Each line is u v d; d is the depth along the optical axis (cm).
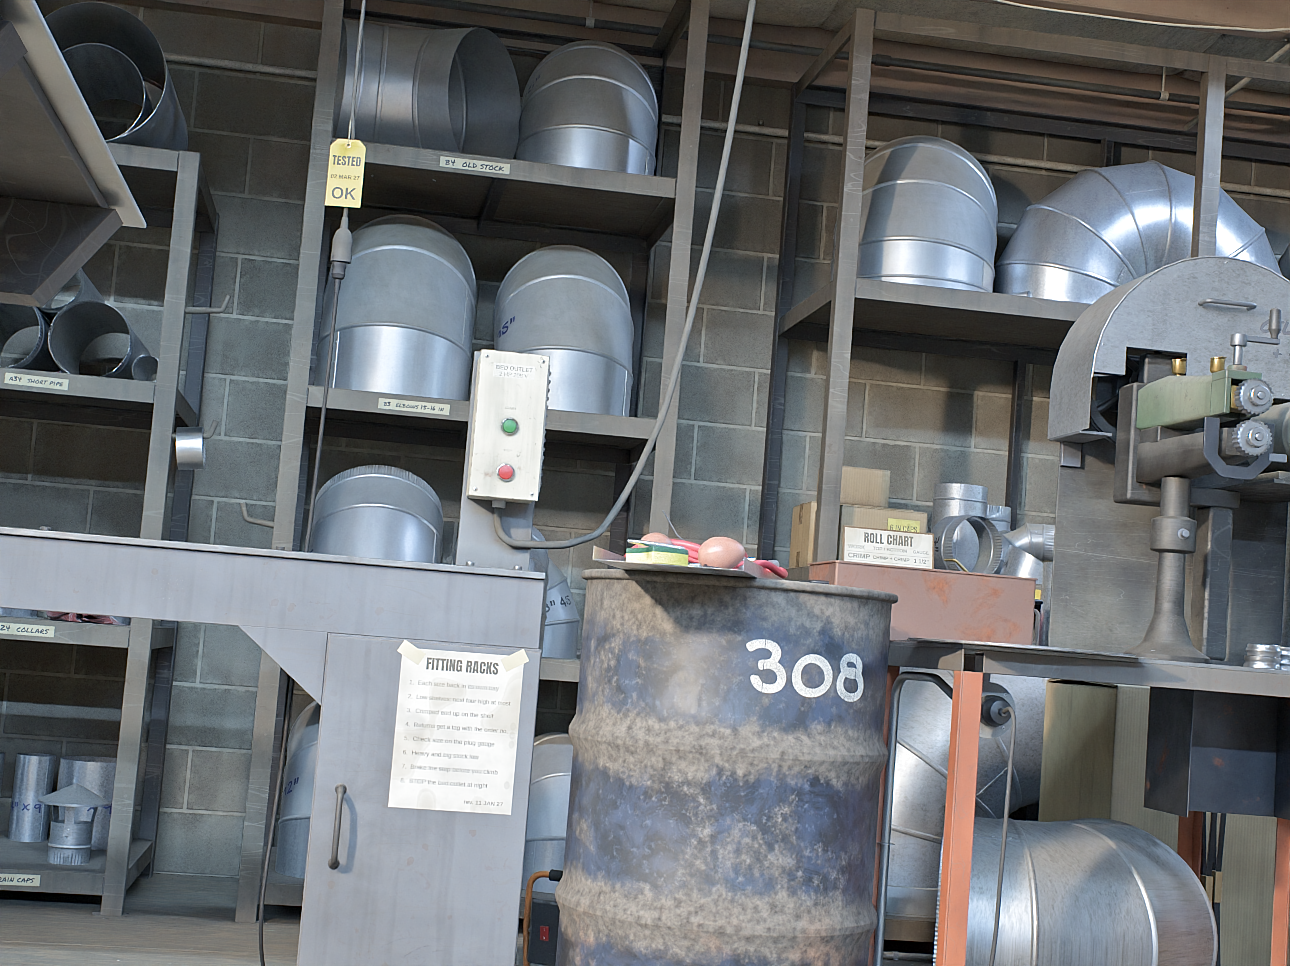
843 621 320.2
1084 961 362.1
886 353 581.6
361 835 328.3
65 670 536.5
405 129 499.7
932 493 580.6
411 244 499.8
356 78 373.5
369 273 492.4
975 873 366.3
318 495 509.4
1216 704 381.1
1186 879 387.1
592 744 324.9
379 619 338.1
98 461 542.2
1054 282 522.3
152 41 487.1
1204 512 367.8
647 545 302.2
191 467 468.4
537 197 525.8
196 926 451.1
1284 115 589.8
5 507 537.2
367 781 329.1
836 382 495.5
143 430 545.2
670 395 383.3
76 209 113.4
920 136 554.7
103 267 546.6
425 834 330.0
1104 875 370.4
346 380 482.7
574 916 324.1
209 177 553.3
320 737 328.5
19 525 537.5
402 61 498.6
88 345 544.2
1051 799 480.9
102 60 490.0
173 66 554.4
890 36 576.6
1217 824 448.0
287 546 470.0
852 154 500.9
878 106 580.9
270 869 487.9
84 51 481.2
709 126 575.4
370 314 484.0
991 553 517.0
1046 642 406.1
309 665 335.5
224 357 550.0
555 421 483.5
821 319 562.5
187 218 472.3
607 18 575.1
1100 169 537.5
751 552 570.3
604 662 325.9
